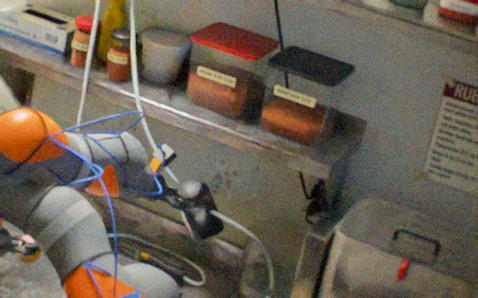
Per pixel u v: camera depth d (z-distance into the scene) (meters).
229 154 3.119
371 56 2.861
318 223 2.700
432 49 2.787
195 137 3.150
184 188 2.883
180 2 3.051
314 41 2.916
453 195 2.871
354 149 2.882
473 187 2.841
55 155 2.350
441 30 2.458
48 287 2.977
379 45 2.843
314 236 2.646
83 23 2.928
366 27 2.845
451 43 2.457
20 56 2.998
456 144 2.828
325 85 2.691
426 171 2.882
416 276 2.512
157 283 2.246
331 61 2.837
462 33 2.442
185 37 3.035
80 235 2.244
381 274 2.548
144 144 3.229
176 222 3.230
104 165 2.535
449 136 2.830
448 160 2.849
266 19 2.956
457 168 2.845
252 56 2.757
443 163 2.857
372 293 2.571
